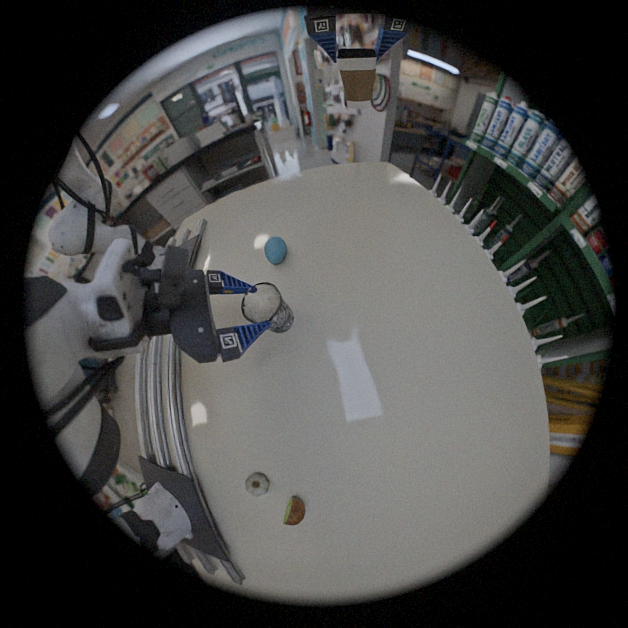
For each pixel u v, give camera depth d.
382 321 0.293
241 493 0.171
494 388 0.193
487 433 0.157
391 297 0.310
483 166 0.358
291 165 2.407
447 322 0.272
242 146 0.948
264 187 0.590
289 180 0.586
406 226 0.390
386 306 0.304
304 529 0.129
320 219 0.432
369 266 0.346
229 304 0.351
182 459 0.178
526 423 0.125
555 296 0.240
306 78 1.244
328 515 0.146
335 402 0.246
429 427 0.199
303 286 0.344
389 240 0.373
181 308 0.132
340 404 0.243
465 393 0.208
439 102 1.331
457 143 1.030
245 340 0.193
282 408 0.249
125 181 2.599
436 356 0.250
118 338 0.069
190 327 0.134
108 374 0.055
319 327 0.304
